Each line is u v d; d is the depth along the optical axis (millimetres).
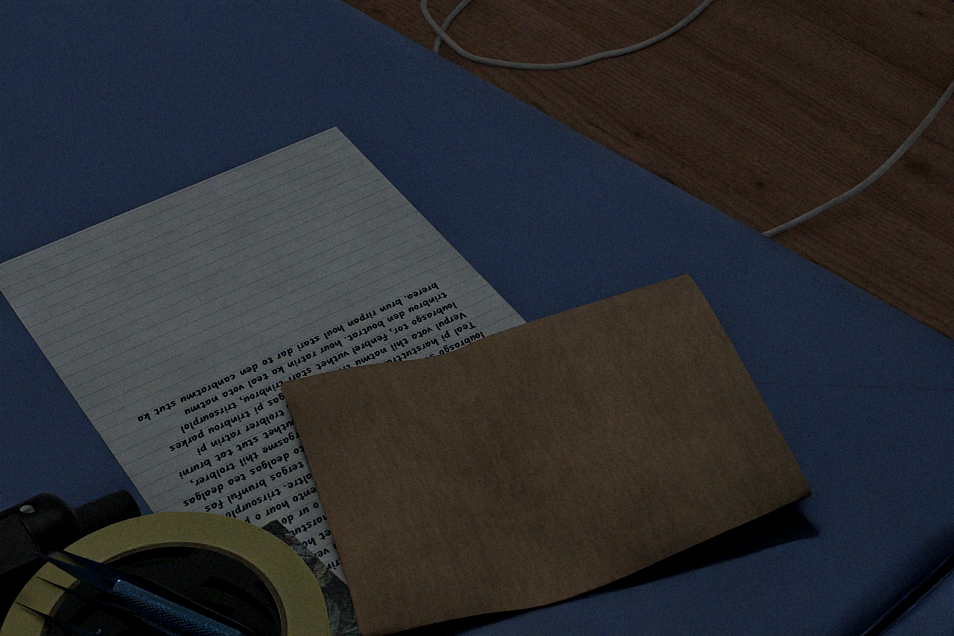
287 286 799
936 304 1795
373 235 820
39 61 920
